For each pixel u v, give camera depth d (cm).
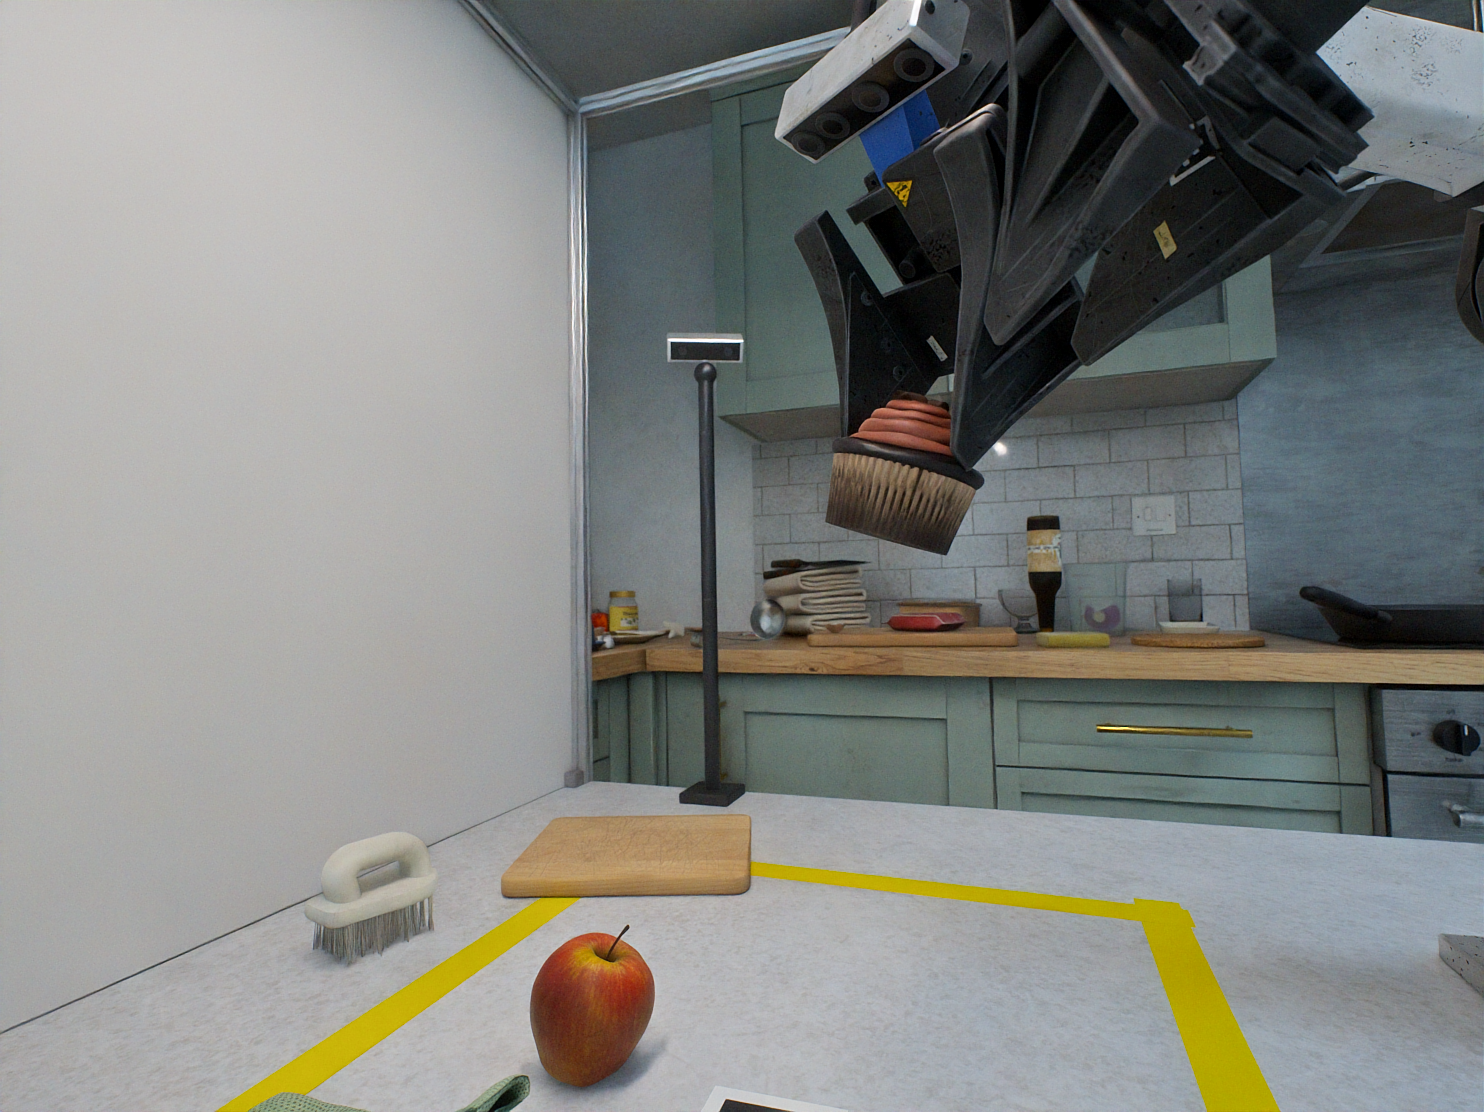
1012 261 25.1
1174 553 166.6
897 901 58.5
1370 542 154.8
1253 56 19.1
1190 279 25.5
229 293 57.2
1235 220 24.4
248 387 58.3
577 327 100.6
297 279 62.7
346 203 67.7
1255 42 19.0
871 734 130.7
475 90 85.0
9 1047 41.5
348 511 66.6
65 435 46.9
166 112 53.3
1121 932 52.5
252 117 59.5
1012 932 52.9
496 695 84.4
